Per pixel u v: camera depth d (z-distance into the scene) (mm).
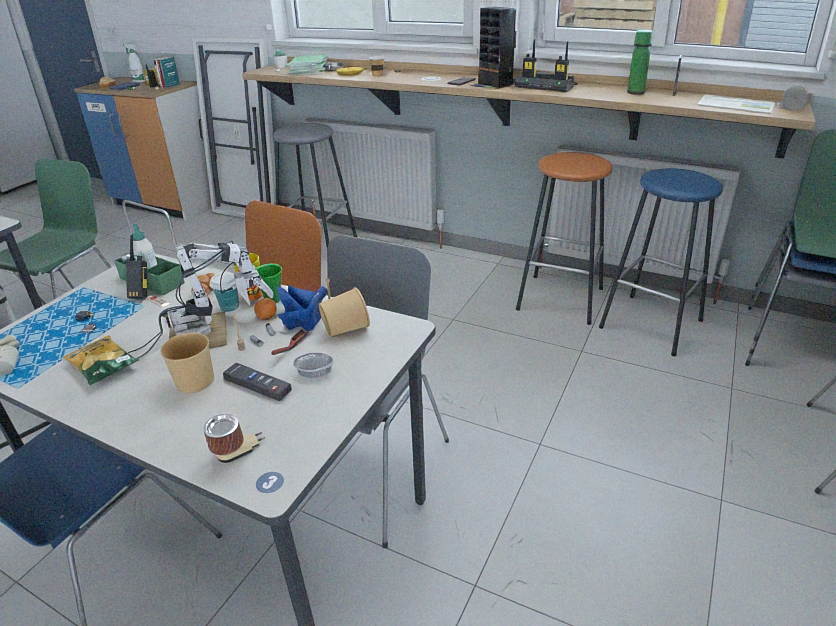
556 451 2239
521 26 2886
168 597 1771
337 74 3222
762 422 2321
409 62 3238
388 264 1972
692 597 1715
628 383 2557
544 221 3118
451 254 3638
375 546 1912
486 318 3025
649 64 2691
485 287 3287
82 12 4186
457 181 3487
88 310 1793
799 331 2834
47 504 1533
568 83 2693
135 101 3819
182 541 1944
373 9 3317
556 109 3013
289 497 1170
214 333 1640
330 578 1818
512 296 3197
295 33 3622
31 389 1479
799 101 2335
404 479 2149
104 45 4247
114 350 1548
